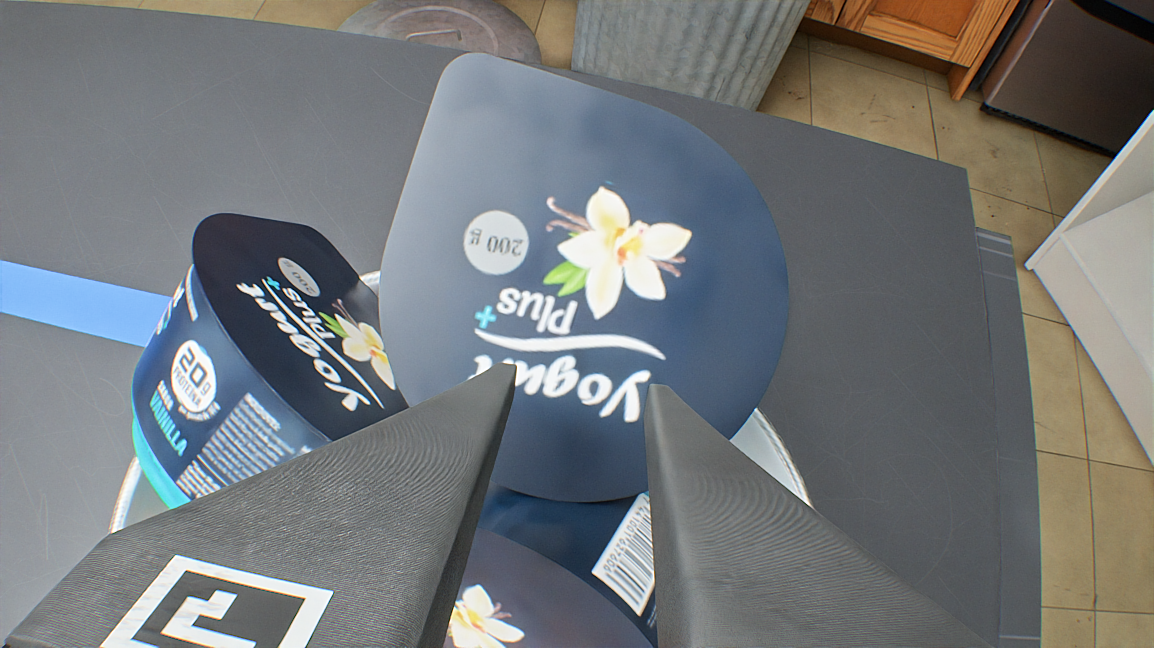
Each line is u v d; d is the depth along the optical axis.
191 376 0.205
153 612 0.075
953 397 0.468
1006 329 0.502
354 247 0.473
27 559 0.361
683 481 0.129
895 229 0.526
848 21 1.787
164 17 0.552
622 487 0.229
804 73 1.870
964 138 1.842
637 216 0.224
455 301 0.223
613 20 1.413
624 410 0.228
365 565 0.092
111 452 0.396
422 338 0.223
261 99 0.520
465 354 0.224
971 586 0.411
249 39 0.547
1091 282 1.503
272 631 0.077
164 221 0.467
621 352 0.227
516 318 0.224
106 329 0.429
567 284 0.224
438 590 0.093
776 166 0.539
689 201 0.225
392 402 0.240
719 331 0.228
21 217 0.458
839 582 0.101
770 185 0.530
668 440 0.146
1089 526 1.381
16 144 0.484
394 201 0.491
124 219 0.465
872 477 0.438
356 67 0.542
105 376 0.416
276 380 0.196
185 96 0.516
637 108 0.222
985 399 0.470
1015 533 0.432
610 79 0.560
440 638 0.098
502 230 0.222
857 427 0.452
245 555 0.089
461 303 0.223
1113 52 1.557
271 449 0.202
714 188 0.225
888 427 0.454
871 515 0.427
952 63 1.911
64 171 0.478
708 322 0.228
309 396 0.204
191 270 0.221
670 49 1.387
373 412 0.225
